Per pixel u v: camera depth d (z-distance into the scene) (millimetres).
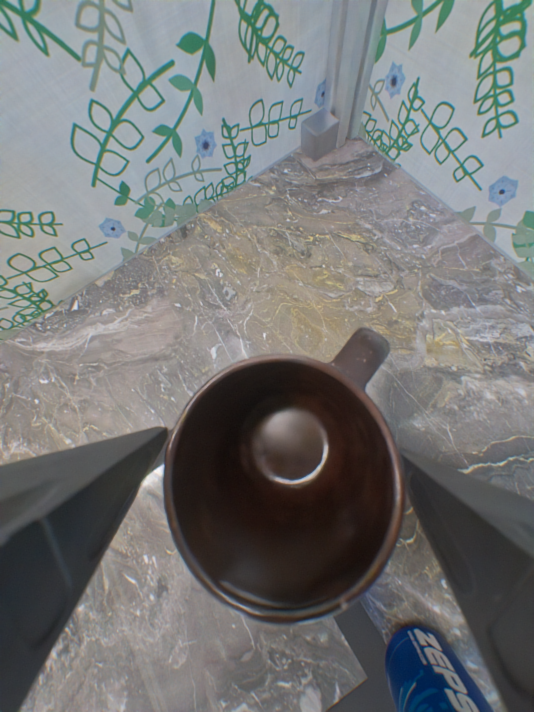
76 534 50
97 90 198
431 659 175
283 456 160
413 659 178
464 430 241
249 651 217
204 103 246
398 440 245
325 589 69
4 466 56
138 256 340
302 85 287
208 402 101
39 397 303
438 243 294
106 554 250
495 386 248
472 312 269
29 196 226
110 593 241
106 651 229
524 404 241
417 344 267
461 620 206
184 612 230
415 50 239
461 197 282
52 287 308
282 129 316
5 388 311
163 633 227
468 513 56
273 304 298
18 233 244
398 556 222
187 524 77
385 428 71
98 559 58
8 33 157
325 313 288
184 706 212
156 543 247
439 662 172
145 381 292
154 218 313
